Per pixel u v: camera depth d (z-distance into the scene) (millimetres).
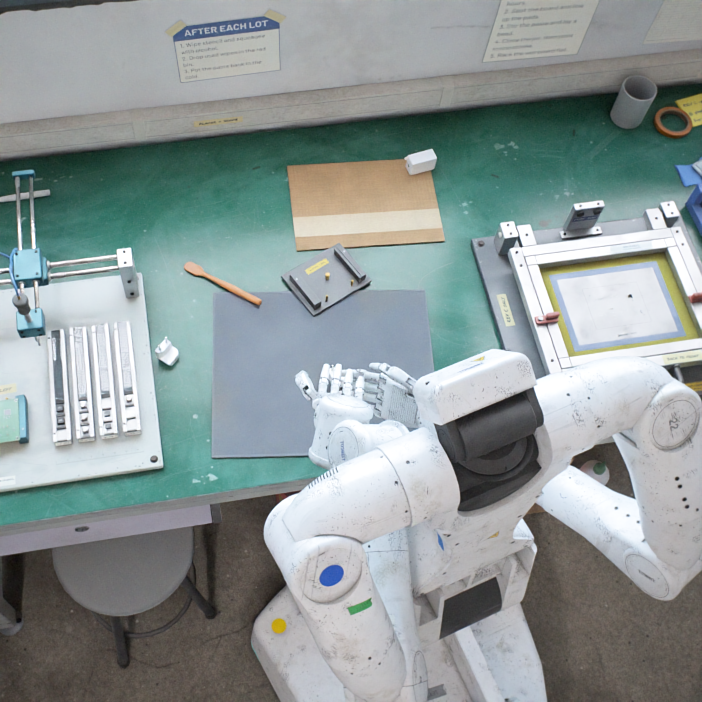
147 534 1977
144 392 1785
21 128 1959
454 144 2107
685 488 1244
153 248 1952
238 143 2087
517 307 1898
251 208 2007
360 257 1960
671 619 2387
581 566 2442
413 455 1133
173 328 1867
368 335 1871
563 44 2046
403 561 1308
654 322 1848
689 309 1857
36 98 1922
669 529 1277
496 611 1531
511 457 1152
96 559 1948
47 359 1810
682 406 1214
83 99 1947
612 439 1834
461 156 2092
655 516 1277
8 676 2269
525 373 1130
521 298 1909
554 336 1803
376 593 1164
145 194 2014
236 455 1744
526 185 2061
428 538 1359
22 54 1816
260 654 2032
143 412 1766
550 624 2371
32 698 2248
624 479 2557
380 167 2065
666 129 2134
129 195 2012
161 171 2044
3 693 2251
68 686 2263
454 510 1169
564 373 1216
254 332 1865
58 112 1967
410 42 1965
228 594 2377
